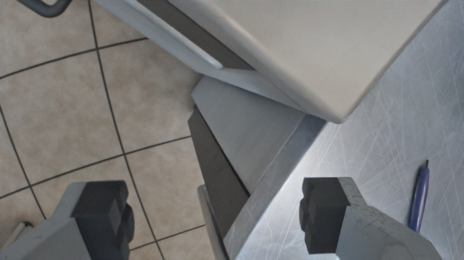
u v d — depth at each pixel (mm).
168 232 911
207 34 93
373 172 227
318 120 194
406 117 221
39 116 523
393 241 81
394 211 258
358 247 89
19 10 373
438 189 277
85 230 54
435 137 246
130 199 788
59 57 496
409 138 232
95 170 685
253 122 274
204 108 490
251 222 195
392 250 75
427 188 254
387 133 218
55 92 527
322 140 192
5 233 558
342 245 92
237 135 289
